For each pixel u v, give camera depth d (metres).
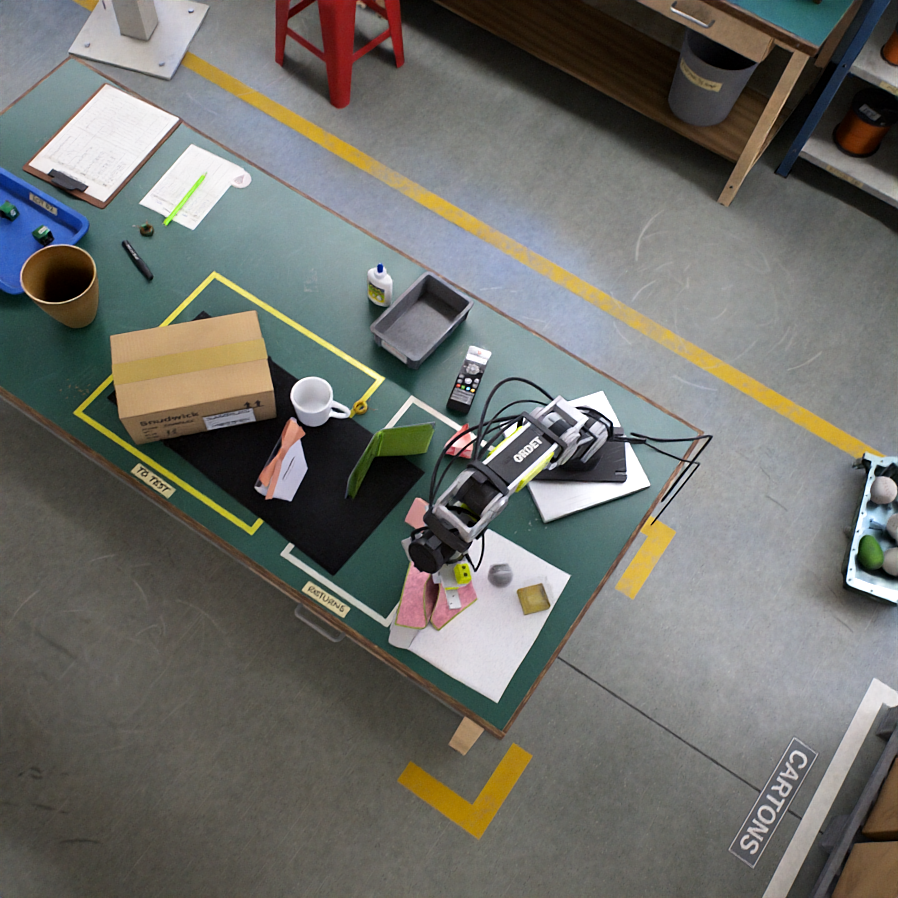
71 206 2.289
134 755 2.510
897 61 2.940
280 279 2.242
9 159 2.332
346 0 3.075
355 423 2.101
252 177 2.355
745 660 2.710
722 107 3.249
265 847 2.441
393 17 3.309
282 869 2.423
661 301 3.178
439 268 3.177
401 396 2.139
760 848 2.510
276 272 2.249
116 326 2.166
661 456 2.118
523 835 2.489
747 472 2.946
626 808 2.532
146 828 2.442
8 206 2.234
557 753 2.577
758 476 2.943
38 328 2.152
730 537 2.857
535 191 3.329
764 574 2.817
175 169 2.350
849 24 3.293
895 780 2.405
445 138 3.399
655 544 2.833
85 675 2.584
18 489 2.782
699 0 2.763
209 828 2.451
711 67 3.076
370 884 2.421
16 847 2.406
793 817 2.548
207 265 2.245
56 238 2.247
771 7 2.700
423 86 3.490
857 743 2.634
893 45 2.913
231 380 1.973
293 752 2.537
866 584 2.819
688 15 2.821
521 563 1.999
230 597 2.693
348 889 2.414
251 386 1.971
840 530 2.887
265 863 2.426
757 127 3.021
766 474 2.947
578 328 3.117
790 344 3.141
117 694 2.569
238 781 2.500
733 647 2.723
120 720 2.543
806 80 3.446
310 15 3.596
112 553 2.723
